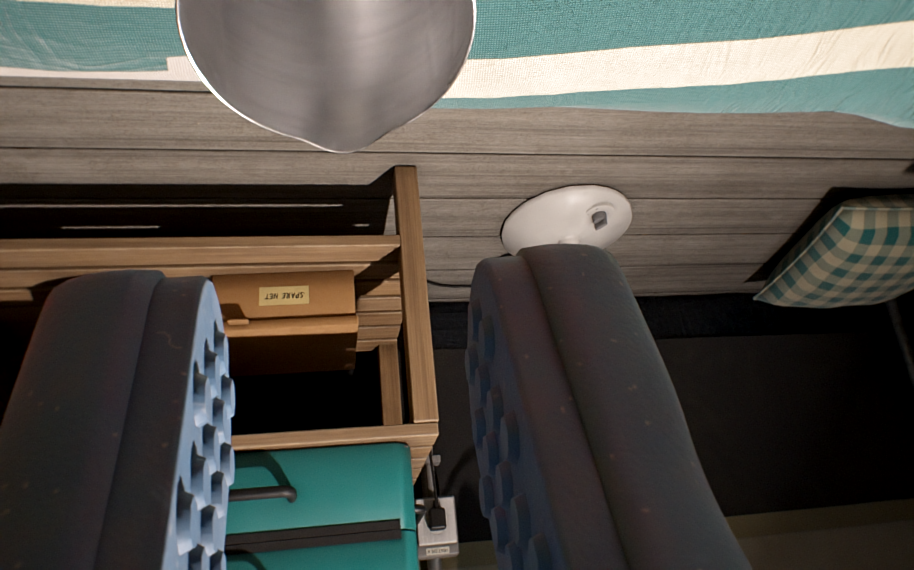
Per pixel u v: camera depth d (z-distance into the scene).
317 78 0.241
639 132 1.517
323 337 1.481
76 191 1.455
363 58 0.246
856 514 1.999
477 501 1.831
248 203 1.556
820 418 2.095
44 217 1.511
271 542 1.211
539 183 1.625
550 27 0.375
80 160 1.381
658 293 2.167
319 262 1.472
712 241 1.941
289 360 1.553
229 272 1.449
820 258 1.860
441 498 1.716
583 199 1.660
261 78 0.230
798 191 1.785
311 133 0.231
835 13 0.396
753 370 2.113
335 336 1.484
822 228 1.825
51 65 0.371
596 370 0.051
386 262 1.499
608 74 0.409
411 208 1.475
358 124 0.237
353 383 1.889
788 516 1.959
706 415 2.032
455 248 1.812
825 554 1.945
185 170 1.442
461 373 1.953
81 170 1.405
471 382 0.065
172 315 0.053
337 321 1.447
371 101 0.238
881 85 0.455
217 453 0.054
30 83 1.211
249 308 1.435
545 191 1.654
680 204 1.769
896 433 2.124
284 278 1.468
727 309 2.191
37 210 1.489
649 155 1.596
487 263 0.060
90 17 0.346
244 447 1.249
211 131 1.359
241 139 1.387
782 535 1.940
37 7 0.337
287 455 1.269
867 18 0.403
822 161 1.688
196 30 0.210
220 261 1.412
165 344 0.051
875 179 1.781
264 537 1.212
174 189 1.487
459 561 1.762
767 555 1.915
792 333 2.205
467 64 0.390
